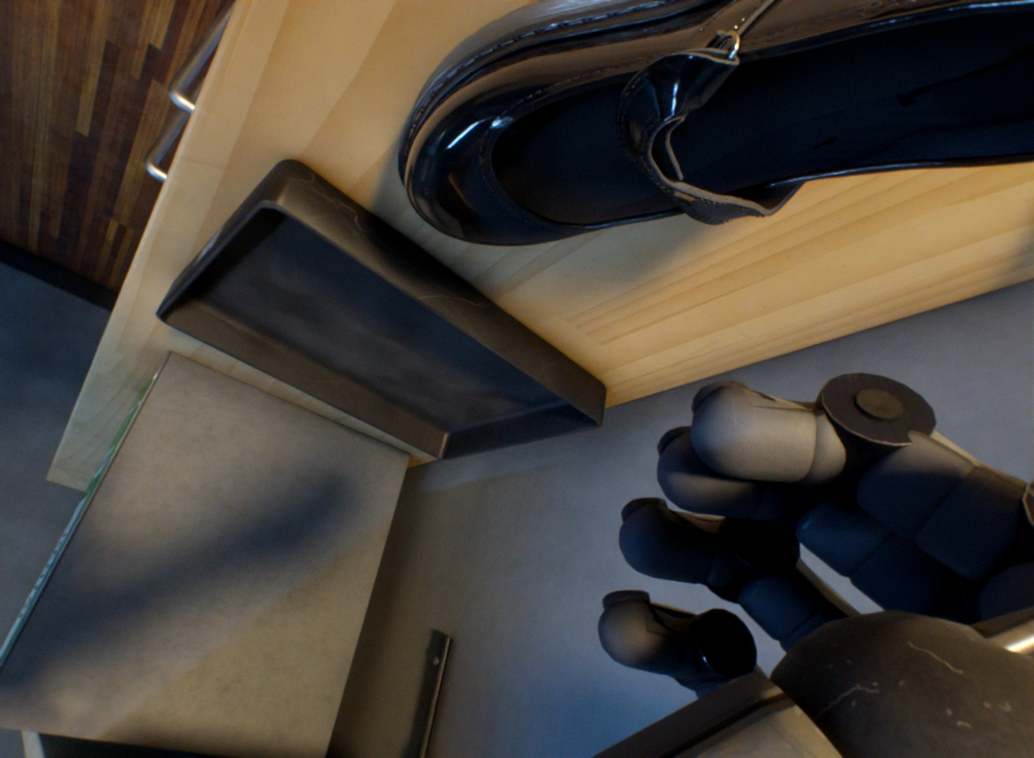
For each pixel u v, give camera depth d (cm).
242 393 59.1
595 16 20.4
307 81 27.1
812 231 29.1
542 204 27.1
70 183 181.4
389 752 52.4
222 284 42.9
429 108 24.3
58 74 145.0
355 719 58.9
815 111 20.5
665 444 10.5
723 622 11.0
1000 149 16.1
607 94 21.9
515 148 24.8
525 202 27.2
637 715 35.6
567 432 46.8
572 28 20.8
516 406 51.2
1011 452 27.0
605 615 10.9
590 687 39.1
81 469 111.7
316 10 24.0
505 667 45.9
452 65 23.3
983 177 24.8
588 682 39.4
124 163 168.7
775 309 34.6
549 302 38.2
